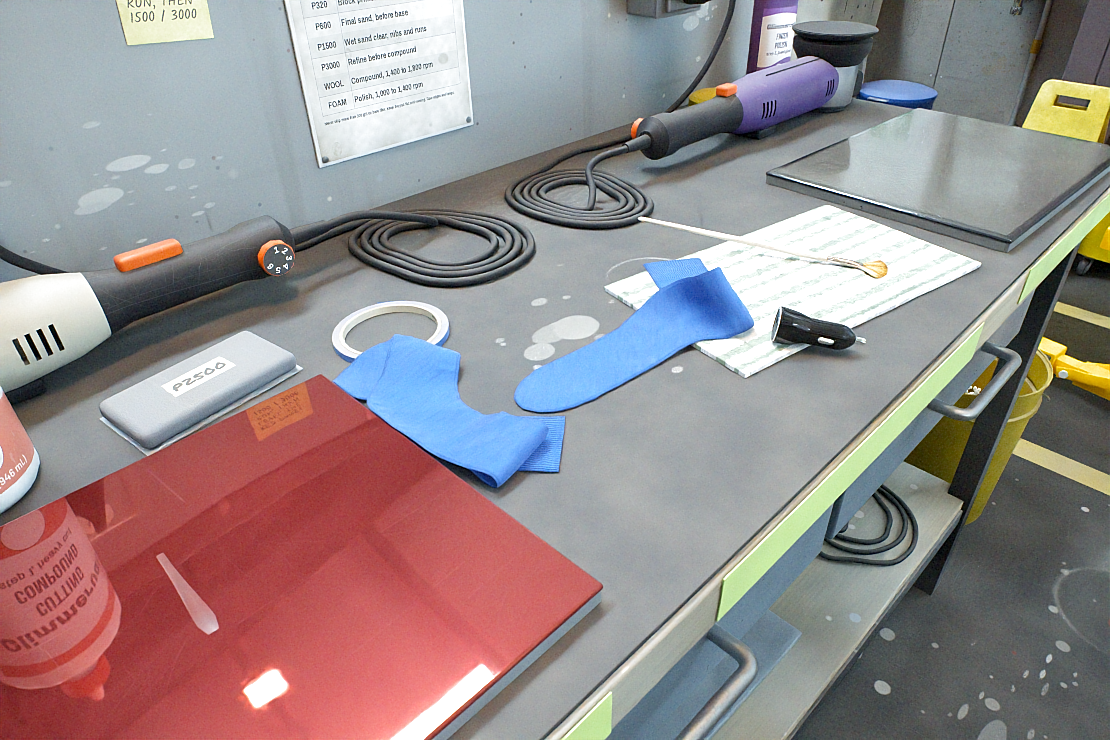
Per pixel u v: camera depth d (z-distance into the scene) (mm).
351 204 836
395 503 419
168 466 451
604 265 697
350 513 413
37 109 593
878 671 1285
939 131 977
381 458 452
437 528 402
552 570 375
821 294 629
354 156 812
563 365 552
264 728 308
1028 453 1748
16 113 584
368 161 830
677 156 958
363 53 771
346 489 429
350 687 323
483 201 843
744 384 529
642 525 418
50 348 526
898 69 3152
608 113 1080
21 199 609
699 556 398
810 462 458
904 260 679
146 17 621
